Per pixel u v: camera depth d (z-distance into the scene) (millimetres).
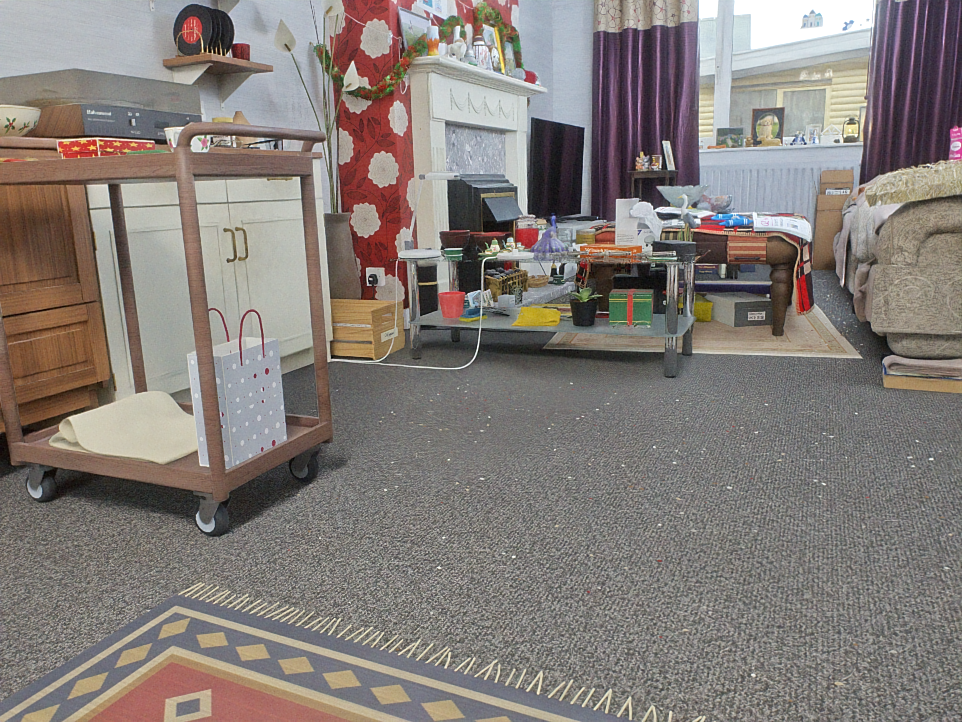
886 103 5393
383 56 3427
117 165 1359
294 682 1046
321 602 1256
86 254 1914
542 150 5226
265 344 1586
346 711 984
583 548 1415
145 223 2132
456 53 3636
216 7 2862
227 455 1511
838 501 1585
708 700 992
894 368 2398
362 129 3548
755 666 1058
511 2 4622
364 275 3714
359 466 1868
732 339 3176
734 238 3091
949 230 2464
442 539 1468
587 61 6218
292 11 3263
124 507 1664
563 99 6362
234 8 2948
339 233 3354
